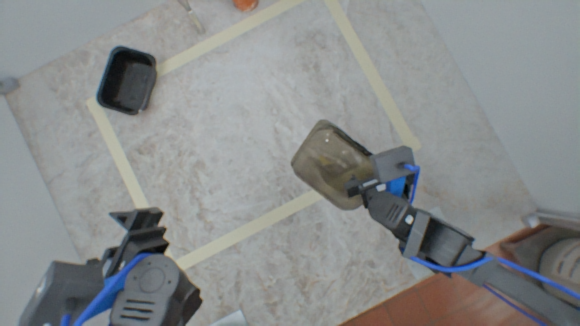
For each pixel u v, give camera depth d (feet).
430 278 5.539
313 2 2.999
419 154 2.895
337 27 2.979
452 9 2.633
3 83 2.944
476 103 2.906
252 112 2.957
